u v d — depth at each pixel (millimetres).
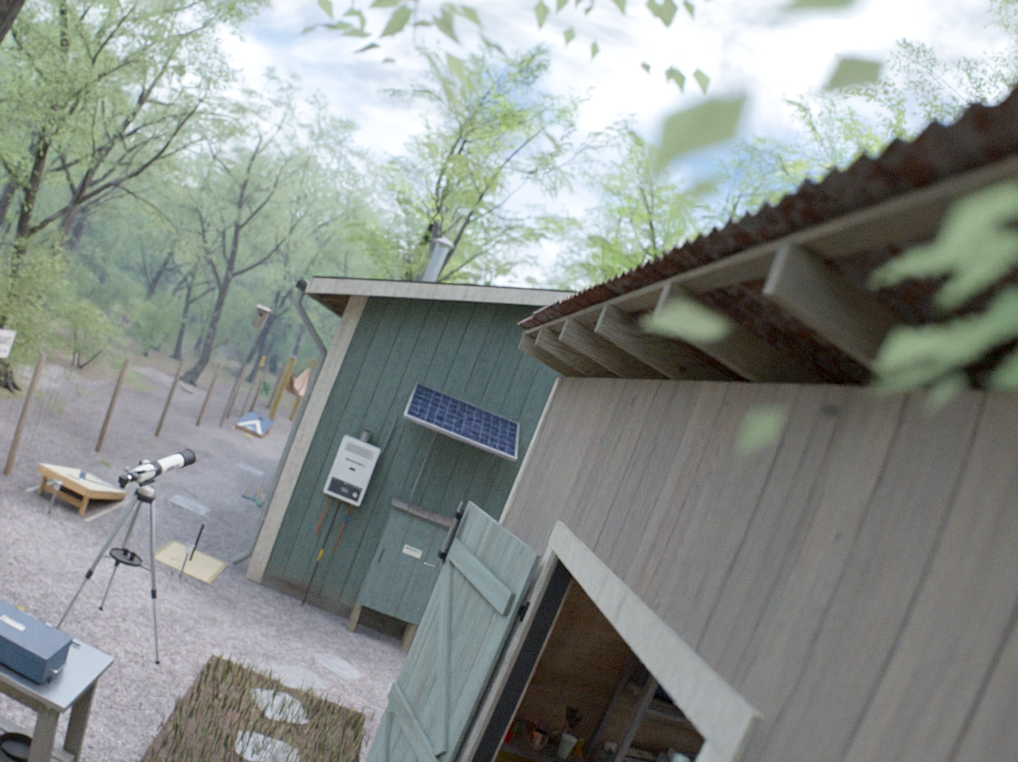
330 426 7466
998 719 701
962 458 956
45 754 2557
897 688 893
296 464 7410
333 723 5050
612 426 2810
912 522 1014
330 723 5007
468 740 2860
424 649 3405
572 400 3653
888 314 1183
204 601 6287
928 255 442
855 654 1013
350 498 7311
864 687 960
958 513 923
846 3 375
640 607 1832
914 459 1066
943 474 985
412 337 7553
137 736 3805
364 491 7331
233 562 7437
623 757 3670
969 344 447
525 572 2872
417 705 3249
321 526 7459
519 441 7682
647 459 2294
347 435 7415
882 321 1181
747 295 1680
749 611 1368
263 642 6014
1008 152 691
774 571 1343
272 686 5265
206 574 6942
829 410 1378
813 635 1138
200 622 5817
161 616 5565
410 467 7559
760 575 1386
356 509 7499
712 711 1296
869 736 900
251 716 4690
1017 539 794
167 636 5276
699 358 2545
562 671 4086
